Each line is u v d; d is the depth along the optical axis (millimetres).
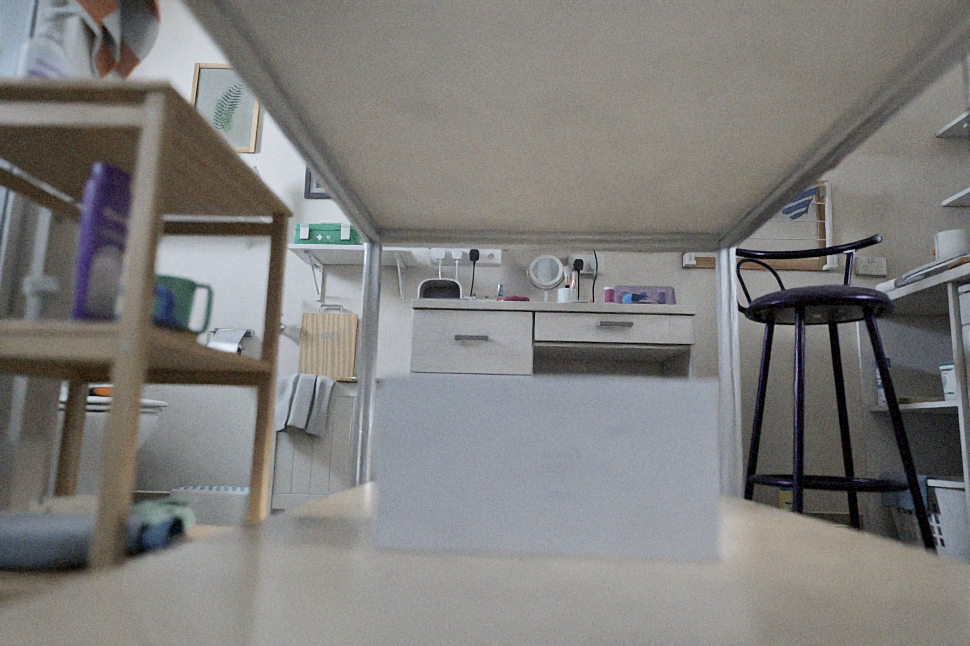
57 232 1306
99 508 782
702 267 2701
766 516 1145
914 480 1694
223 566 614
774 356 2646
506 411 739
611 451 727
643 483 720
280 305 1331
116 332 820
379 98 1051
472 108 1075
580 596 538
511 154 1248
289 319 2714
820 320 2013
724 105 1043
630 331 2242
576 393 739
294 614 463
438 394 745
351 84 1011
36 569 859
